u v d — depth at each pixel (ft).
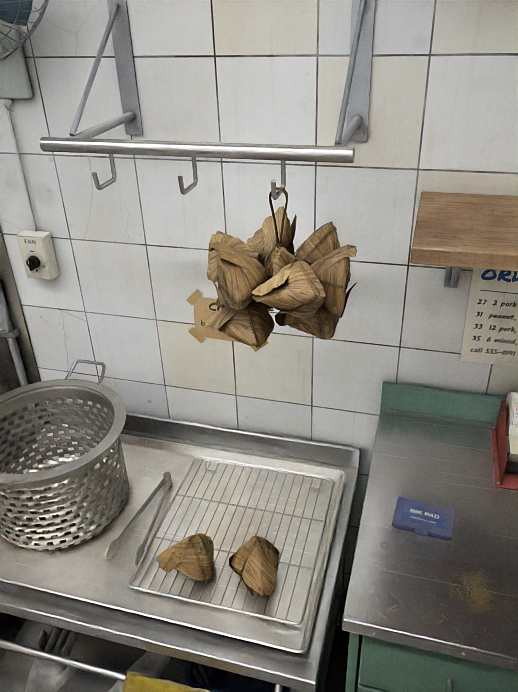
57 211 4.734
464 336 4.324
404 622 3.174
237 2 3.636
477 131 3.635
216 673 5.203
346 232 4.179
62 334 5.372
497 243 3.100
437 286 4.197
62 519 4.304
